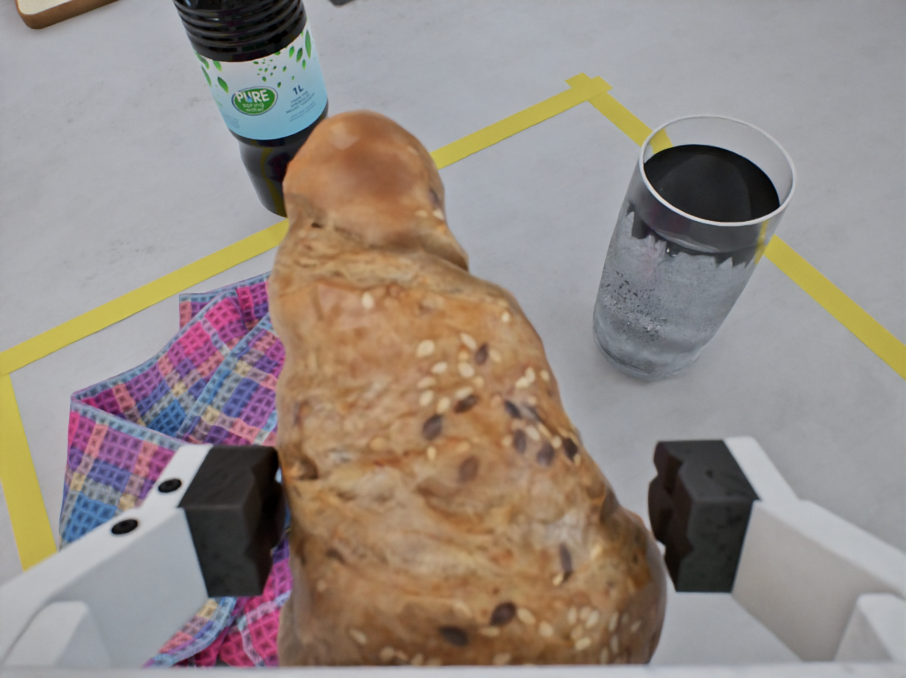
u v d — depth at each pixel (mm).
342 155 101
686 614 299
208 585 94
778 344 369
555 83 494
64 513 317
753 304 383
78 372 383
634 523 102
